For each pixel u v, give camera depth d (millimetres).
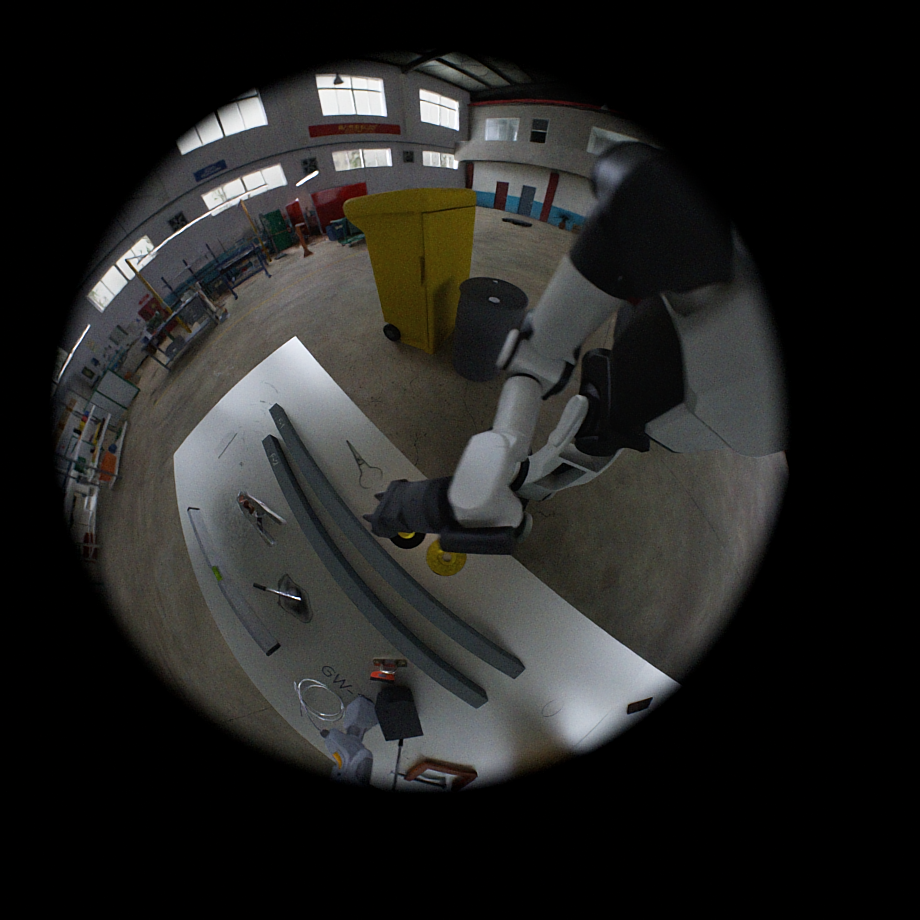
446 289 1320
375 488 482
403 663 269
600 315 150
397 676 249
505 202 8059
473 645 264
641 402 168
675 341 96
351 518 414
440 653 281
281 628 293
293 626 302
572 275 139
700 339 63
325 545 382
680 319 81
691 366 79
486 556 392
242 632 262
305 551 405
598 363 331
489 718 159
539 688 190
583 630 255
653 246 53
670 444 155
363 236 3958
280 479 457
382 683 237
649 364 141
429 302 1258
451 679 222
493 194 7984
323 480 460
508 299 983
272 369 714
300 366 703
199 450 549
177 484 475
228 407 640
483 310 992
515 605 326
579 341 205
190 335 2578
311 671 237
